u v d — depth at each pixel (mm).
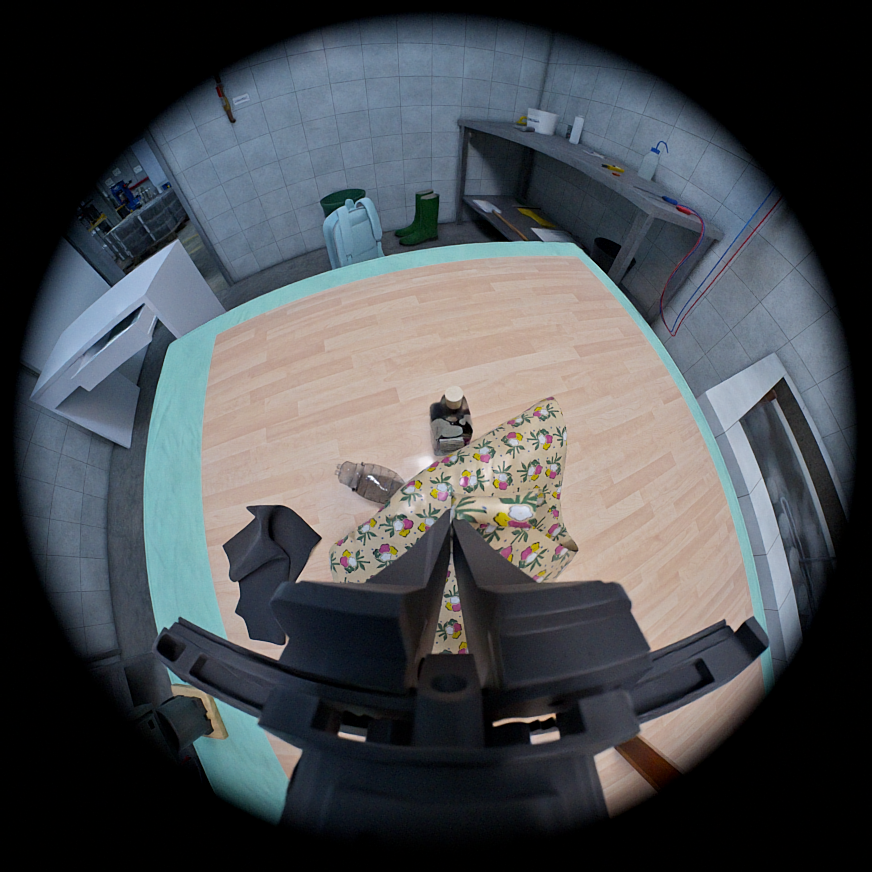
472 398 342
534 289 429
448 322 390
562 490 299
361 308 402
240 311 417
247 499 288
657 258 928
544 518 170
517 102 896
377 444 318
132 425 1128
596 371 364
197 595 234
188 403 341
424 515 242
